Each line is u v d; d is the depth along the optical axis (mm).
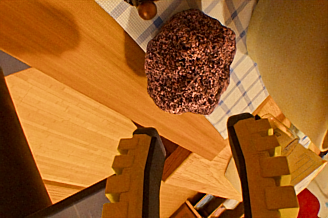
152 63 174
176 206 2939
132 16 173
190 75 166
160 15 185
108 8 161
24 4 135
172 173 460
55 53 162
